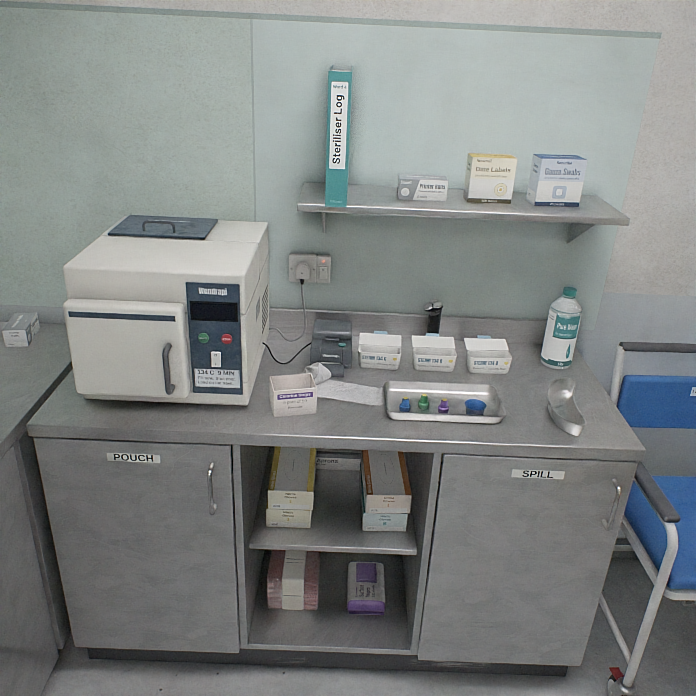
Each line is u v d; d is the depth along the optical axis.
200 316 1.556
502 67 1.780
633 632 2.216
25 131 1.864
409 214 1.695
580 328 2.113
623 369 2.177
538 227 1.971
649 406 2.023
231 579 1.794
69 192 1.938
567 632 1.870
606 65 1.775
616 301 2.072
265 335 1.968
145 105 1.830
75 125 1.855
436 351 1.934
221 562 1.767
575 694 1.997
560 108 1.824
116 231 1.741
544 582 1.788
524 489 1.653
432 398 1.768
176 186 1.927
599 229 1.972
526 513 1.686
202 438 1.594
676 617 2.282
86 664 2.017
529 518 1.693
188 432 1.587
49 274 2.050
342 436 1.593
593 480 1.639
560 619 1.848
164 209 1.957
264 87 1.807
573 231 1.936
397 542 1.831
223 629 1.877
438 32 1.744
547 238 1.985
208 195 1.938
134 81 1.804
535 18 1.728
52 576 1.817
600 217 1.694
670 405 2.024
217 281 1.524
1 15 1.736
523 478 1.638
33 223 1.979
